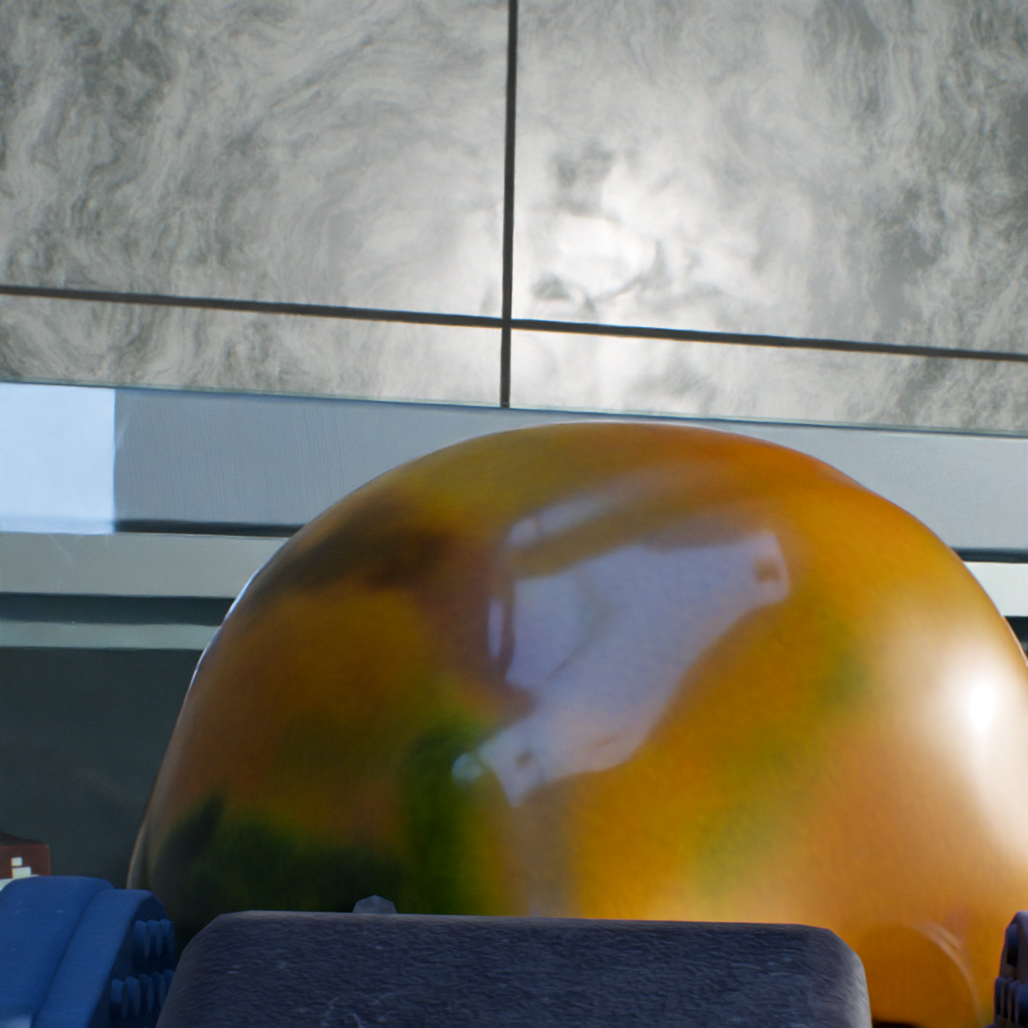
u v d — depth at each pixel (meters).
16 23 1.368
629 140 1.501
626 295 1.503
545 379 1.485
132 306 1.395
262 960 0.134
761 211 1.534
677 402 1.516
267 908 0.214
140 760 0.882
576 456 0.227
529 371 1.481
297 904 0.211
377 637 0.216
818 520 0.222
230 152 1.413
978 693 0.222
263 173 1.420
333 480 0.459
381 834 0.205
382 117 1.445
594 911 0.196
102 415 0.417
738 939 0.135
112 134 1.389
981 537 0.478
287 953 0.134
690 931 0.136
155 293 1.400
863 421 1.562
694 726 0.207
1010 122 1.595
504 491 0.223
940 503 0.475
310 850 0.212
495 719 0.205
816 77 1.545
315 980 0.132
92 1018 0.188
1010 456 0.480
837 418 1.556
